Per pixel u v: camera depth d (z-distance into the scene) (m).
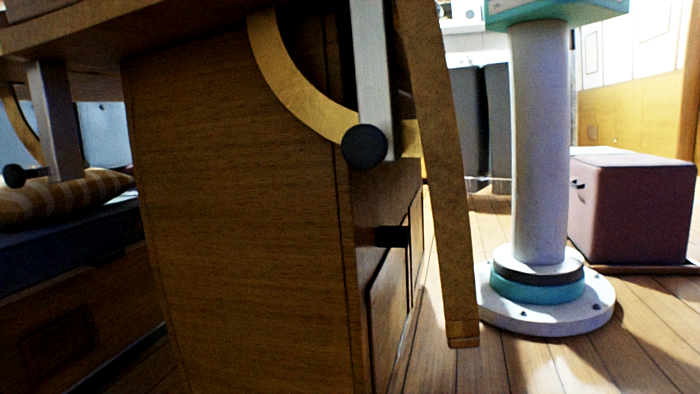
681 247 1.078
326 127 0.335
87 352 0.720
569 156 0.927
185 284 0.487
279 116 0.392
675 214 1.064
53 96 0.388
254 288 0.452
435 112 0.232
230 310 0.472
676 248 1.083
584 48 4.654
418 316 1.070
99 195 0.798
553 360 0.767
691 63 2.553
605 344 0.790
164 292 0.505
